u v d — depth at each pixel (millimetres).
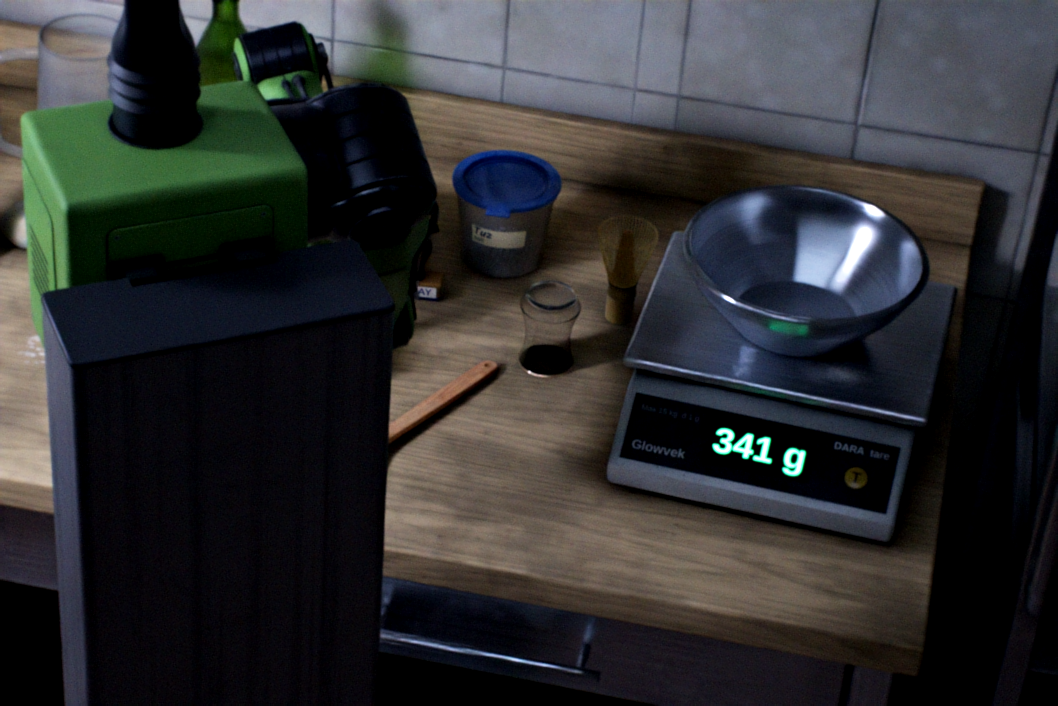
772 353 2506
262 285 1803
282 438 1827
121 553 1833
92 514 1801
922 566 2421
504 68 2878
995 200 2847
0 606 3176
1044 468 2568
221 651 1931
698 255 2536
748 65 2810
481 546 2402
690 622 2370
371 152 1939
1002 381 2902
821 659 2403
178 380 1759
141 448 1782
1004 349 2898
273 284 1804
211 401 1781
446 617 2472
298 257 1833
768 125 2850
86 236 1799
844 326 2412
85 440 1759
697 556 2411
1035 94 2760
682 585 2377
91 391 1736
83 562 1827
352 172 1935
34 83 2993
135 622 1879
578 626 2443
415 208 1967
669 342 2510
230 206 1831
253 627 1928
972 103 2782
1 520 2518
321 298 1795
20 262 2722
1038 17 2706
